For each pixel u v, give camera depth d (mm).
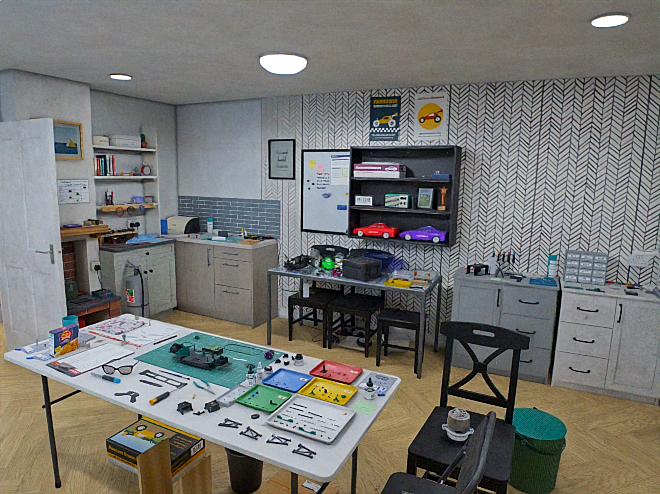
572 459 2459
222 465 2373
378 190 4201
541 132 3512
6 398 2970
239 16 2217
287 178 4613
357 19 2235
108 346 2147
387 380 1872
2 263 3528
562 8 1983
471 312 3555
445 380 2197
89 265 4113
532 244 3659
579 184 3441
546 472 2147
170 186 5257
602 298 3104
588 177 3405
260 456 1350
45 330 3381
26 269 3370
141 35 2533
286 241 4757
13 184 3313
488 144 3708
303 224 4618
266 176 4759
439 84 3769
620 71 3069
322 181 4449
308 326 4625
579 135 3393
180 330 2409
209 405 1591
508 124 3615
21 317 3523
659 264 3186
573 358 3244
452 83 3712
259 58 2978
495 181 3724
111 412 2861
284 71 3020
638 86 3170
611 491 2189
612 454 2500
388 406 3043
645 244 3290
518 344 2027
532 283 3313
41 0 1981
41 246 3246
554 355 3369
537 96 3488
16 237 3392
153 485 1932
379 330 3634
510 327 3424
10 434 2557
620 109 3244
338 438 1446
